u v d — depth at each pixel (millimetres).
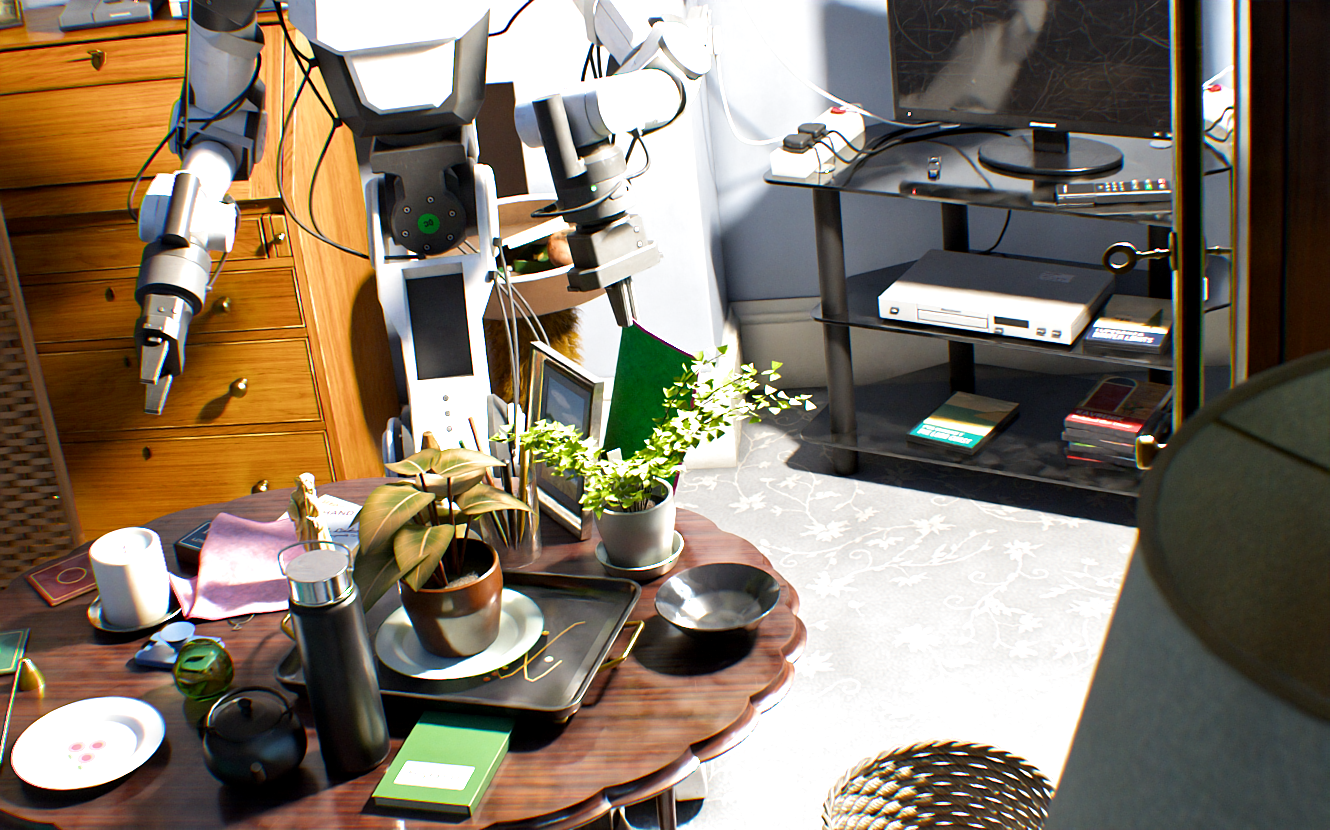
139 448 3600
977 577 3513
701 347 3875
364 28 2659
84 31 3477
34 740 2216
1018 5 3434
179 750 2199
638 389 2497
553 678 2216
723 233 4113
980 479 3811
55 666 2376
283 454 3575
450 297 2852
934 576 3532
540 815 2038
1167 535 696
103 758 2189
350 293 3661
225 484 3615
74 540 3461
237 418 3552
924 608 3446
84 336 3510
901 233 4074
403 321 2806
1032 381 3941
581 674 2217
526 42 3640
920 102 3602
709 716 2158
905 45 3567
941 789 2750
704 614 2322
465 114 2765
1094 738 635
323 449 3562
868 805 2729
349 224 3675
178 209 2601
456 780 2079
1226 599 760
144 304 2565
